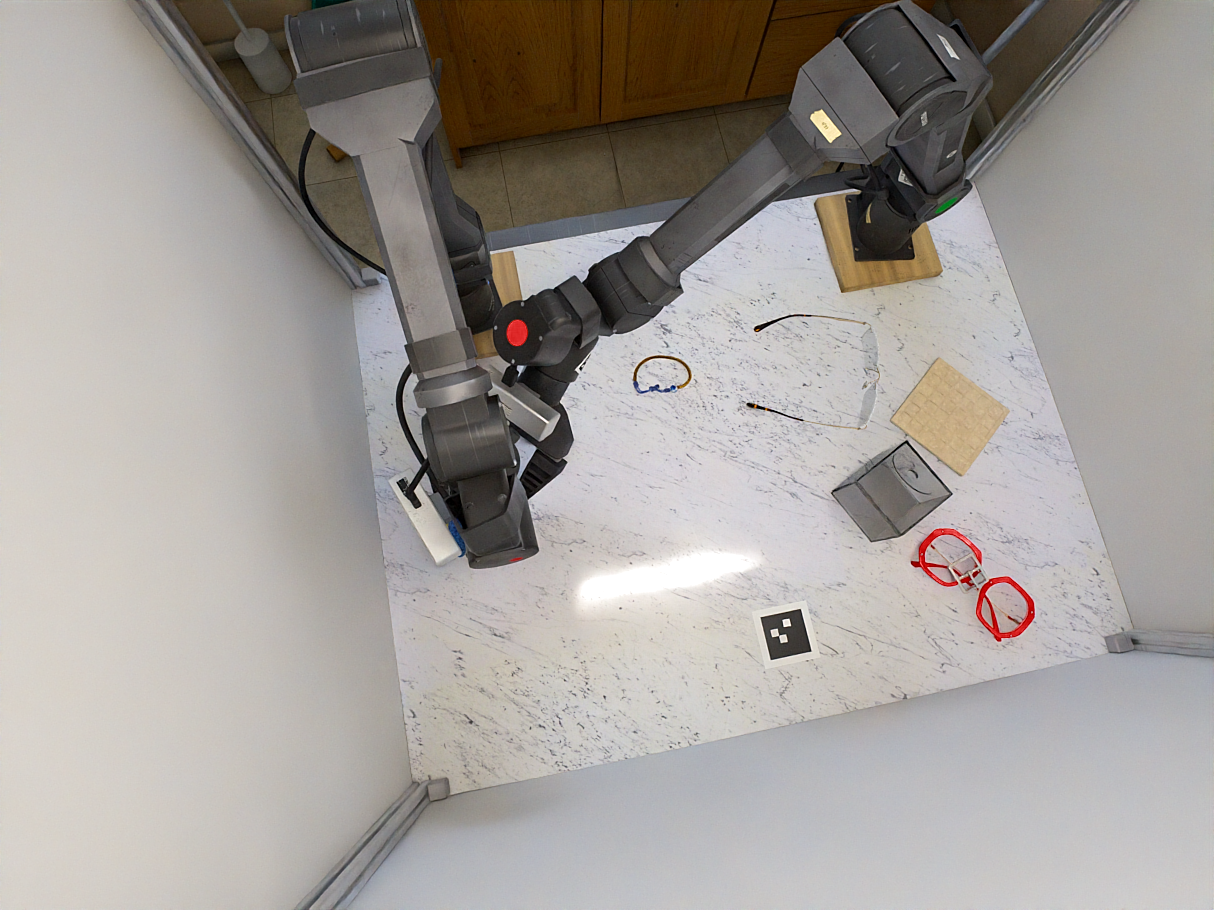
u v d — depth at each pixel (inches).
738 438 31.96
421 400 18.25
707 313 33.40
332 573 24.18
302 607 21.11
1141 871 12.32
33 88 12.95
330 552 24.38
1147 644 28.41
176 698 14.00
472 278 27.72
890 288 33.69
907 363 32.79
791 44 61.50
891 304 33.49
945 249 34.18
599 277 23.77
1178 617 27.39
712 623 30.05
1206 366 24.23
